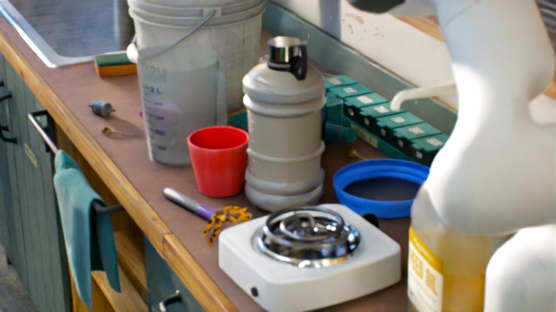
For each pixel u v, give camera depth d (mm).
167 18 2351
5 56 2930
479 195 1231
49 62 2747
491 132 1258
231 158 2036
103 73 2656
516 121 1262
